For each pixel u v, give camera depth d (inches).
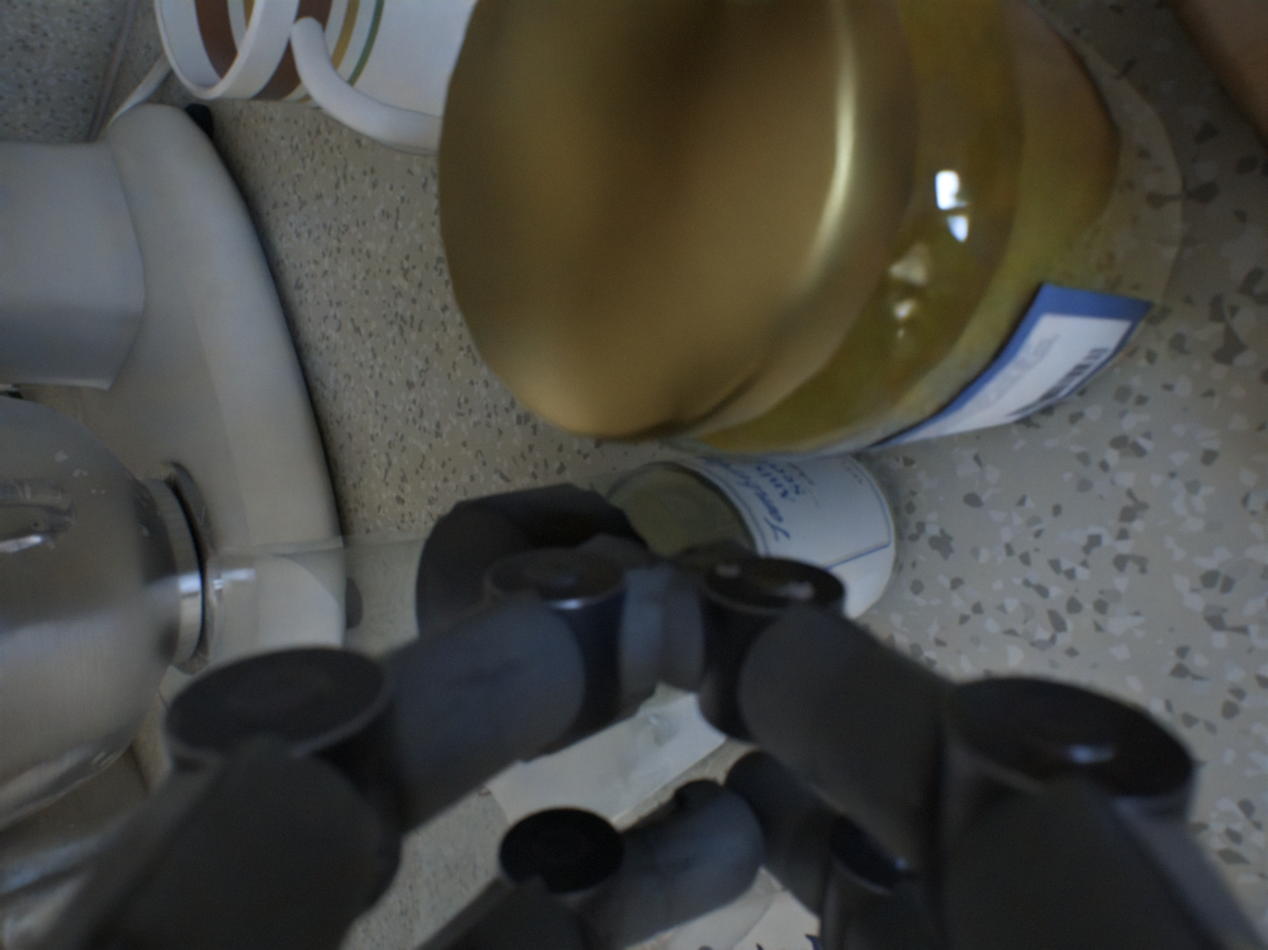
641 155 3.45
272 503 13.85
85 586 12.55
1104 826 2.05
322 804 2.30
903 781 2.64
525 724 3.14
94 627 12.62
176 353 15.60
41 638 11.98
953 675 7.33
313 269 14.52
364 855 2.38
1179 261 5.87
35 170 15.88
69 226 15.83
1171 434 6.01
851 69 2.83
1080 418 6.41
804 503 6.41
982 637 7.12
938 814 2.55
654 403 3.55
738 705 3.50
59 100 20.53
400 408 13.07
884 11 3.05
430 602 5.51
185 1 8.90
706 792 4.53
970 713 2.58
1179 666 6.13
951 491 7.17
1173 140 5.82
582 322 3.80
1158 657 6.22
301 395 14.50
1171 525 6.07
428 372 12.43
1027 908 1.98
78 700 12.59
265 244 15.70
